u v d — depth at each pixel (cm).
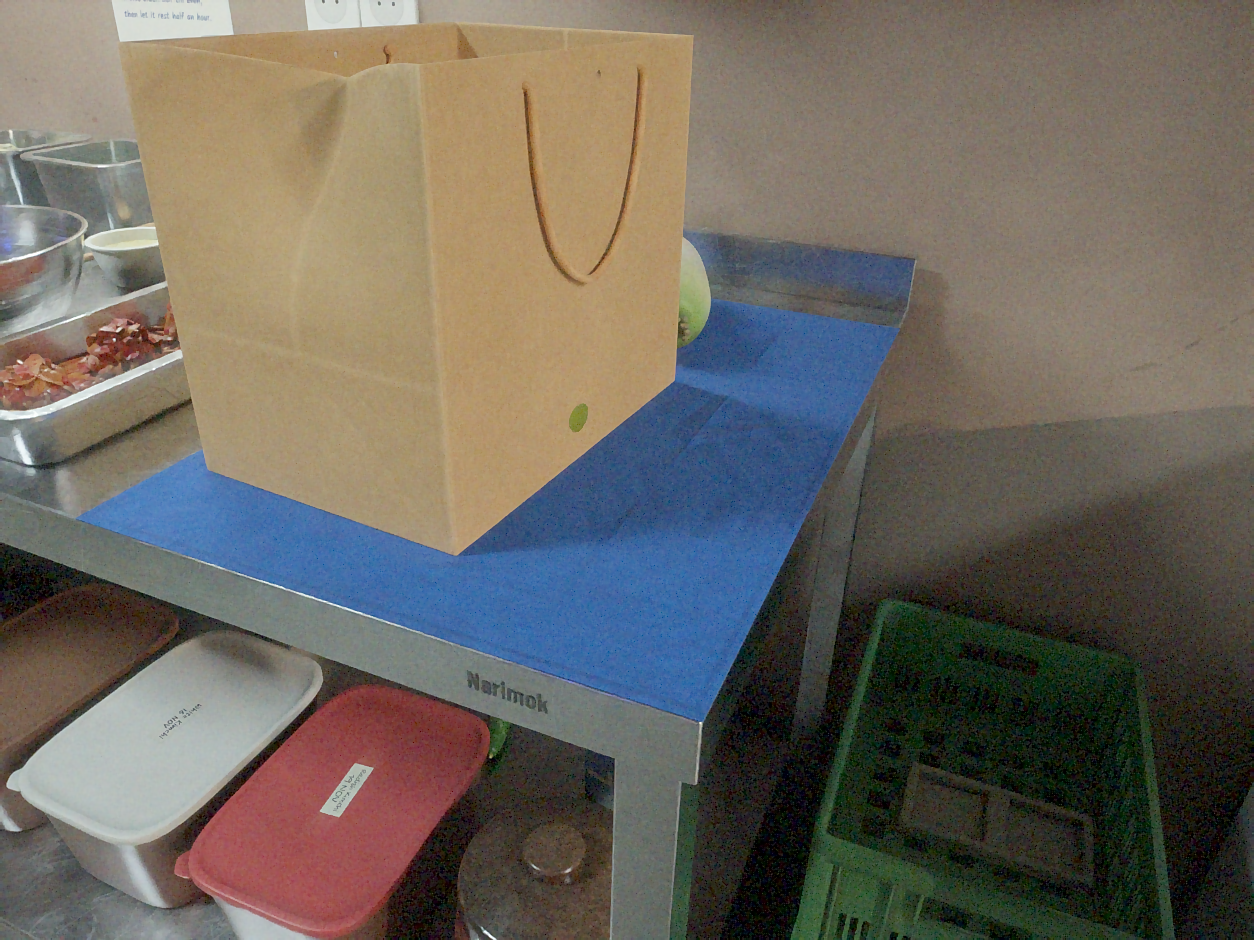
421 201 46.5
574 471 66.5
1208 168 86.5
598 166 60.4
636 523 60.5
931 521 113.8
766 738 135.1
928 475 111.3
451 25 76.3
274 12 119.6
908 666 116.8
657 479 65.8
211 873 94.5
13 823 115.3
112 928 105.4
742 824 121.3
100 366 74.0
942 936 82.4
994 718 115.2
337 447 57.3
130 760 107.5
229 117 53.6
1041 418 103.0
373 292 50.9
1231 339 91.9
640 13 101.3
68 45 136.1
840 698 131.3
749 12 96.8
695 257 89.4
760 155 102.8
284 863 95.8
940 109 93.6
